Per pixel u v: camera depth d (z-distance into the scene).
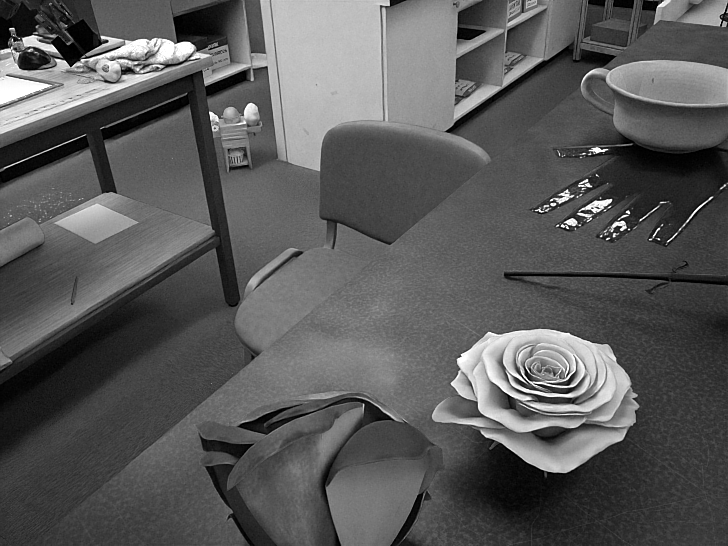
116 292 2.066
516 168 0.623
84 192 3.364
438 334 0.429
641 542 0.302
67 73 1.953
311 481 0.240
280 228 2.988
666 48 0.912
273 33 3.209
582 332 0.425
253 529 0.253
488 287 0.469
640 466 0.337
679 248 0.501
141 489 0.338
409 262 0.500
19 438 2.012
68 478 1.881
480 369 0.334
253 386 0.397
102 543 0.313
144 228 2.380
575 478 0.333
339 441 0.246
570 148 0.654
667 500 0.320
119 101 1.824
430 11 3.118
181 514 0.325
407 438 0.245
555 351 0.338
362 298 0.465
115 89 1.813
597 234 0.521
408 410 0.376
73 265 2.197
